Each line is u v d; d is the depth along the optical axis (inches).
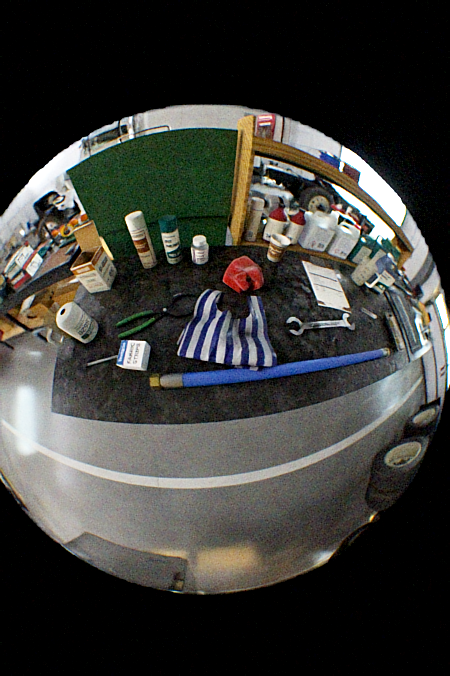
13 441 33.33
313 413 47.05
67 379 16.17
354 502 27.09
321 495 34.00
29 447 35.90
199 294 20.43
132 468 40.69
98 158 7.36
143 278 21.74
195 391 16.09
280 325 18.85
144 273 22.14
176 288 20.84
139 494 37.02
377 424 41.81
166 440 44.89
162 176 15.73
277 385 16.23
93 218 19.84
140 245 18.10
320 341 18.12
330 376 16.42
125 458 41.85
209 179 17.36
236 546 27.47
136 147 8.35
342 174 6.89
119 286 21.35
